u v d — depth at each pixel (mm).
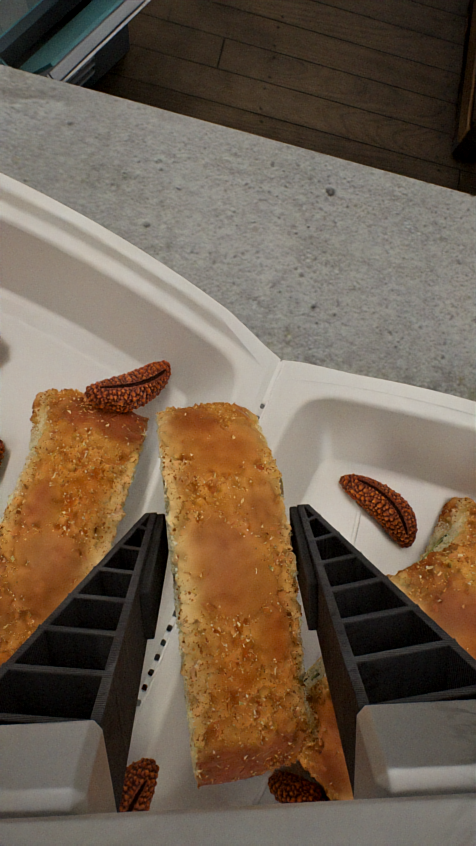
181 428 134
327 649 99
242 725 114
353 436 168
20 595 129
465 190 1176
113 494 139
